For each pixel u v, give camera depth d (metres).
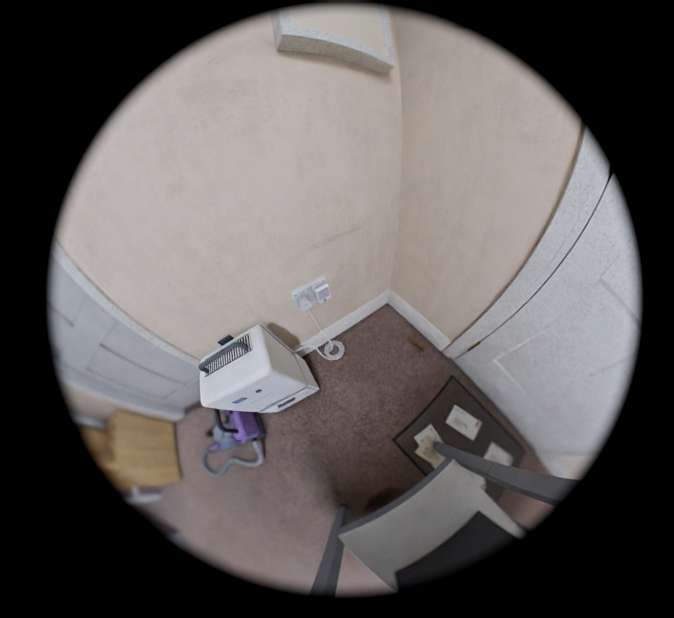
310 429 0.533
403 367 0.702
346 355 0.798
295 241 0.401
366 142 0.282
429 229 0.476
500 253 0.275
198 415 0.509
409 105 0.187
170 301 0.239
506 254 0.257
